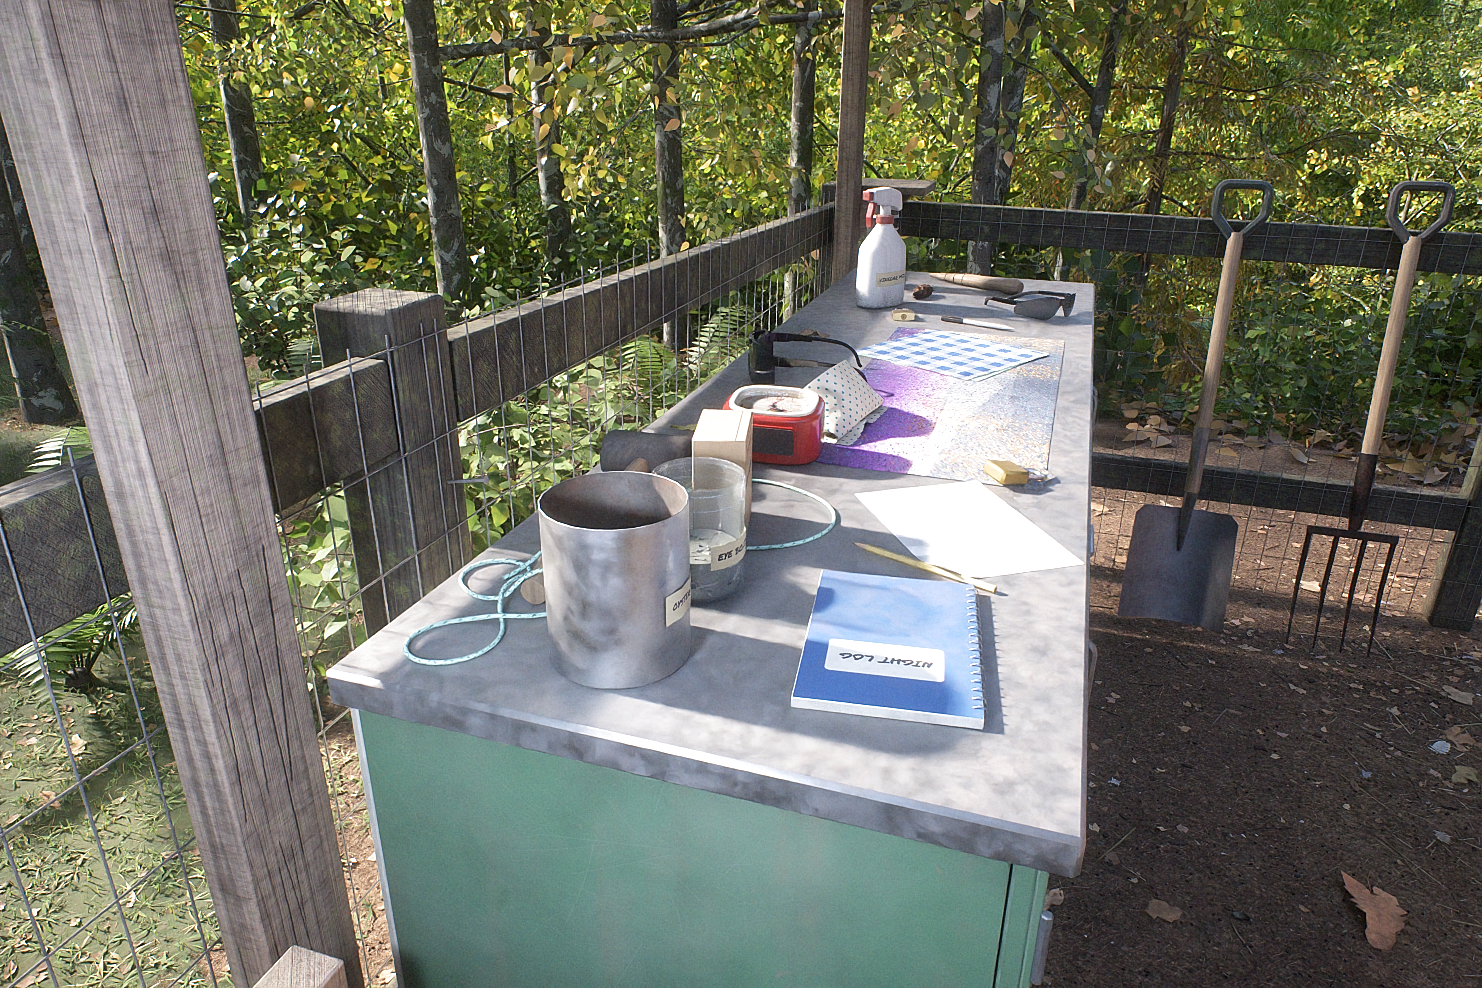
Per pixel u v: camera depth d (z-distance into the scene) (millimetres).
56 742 2008
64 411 3845
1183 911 1635
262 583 684
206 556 635
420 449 942
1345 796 1907
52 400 3801
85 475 623
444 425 974
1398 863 1743
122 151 543
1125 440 3817
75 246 539
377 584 1000
